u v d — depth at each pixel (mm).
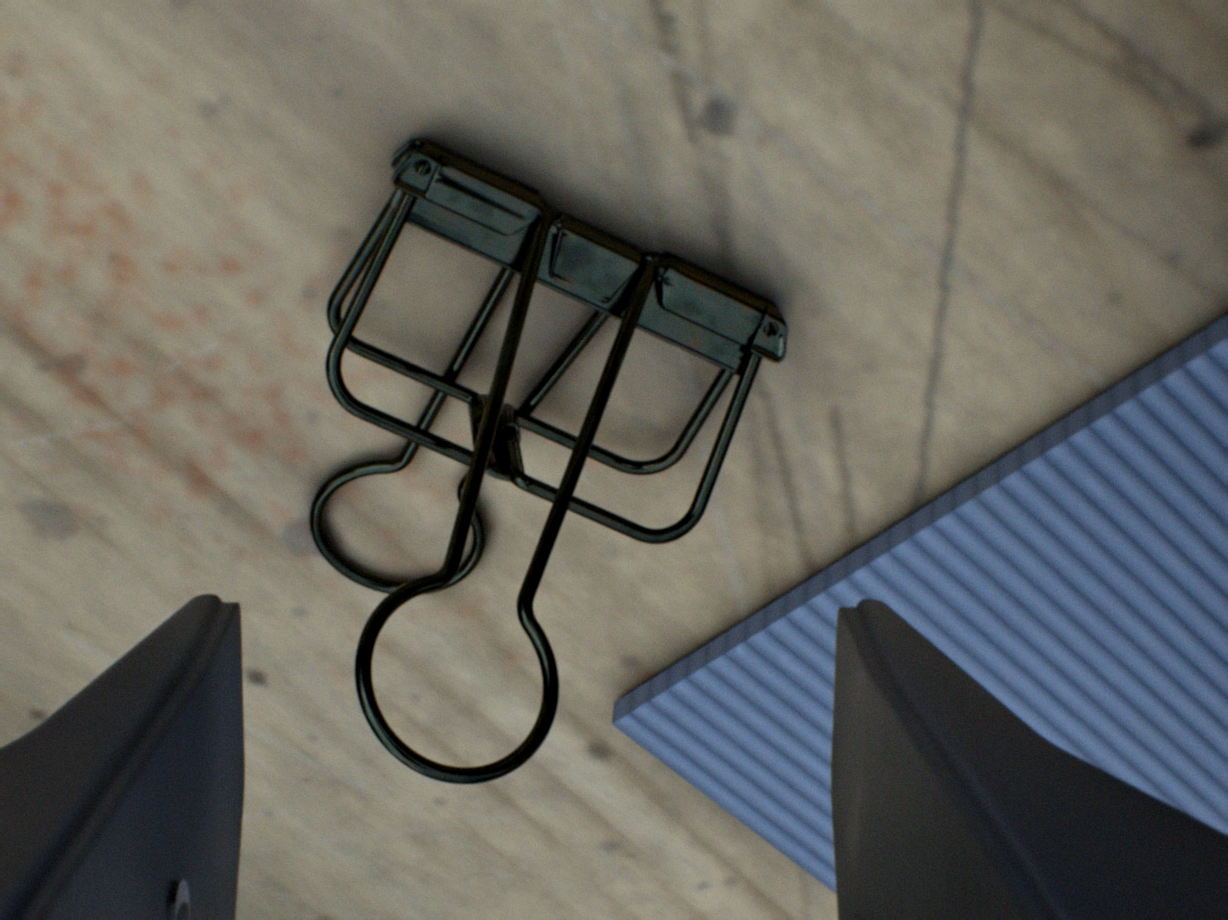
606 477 322
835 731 150
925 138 281
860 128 281
